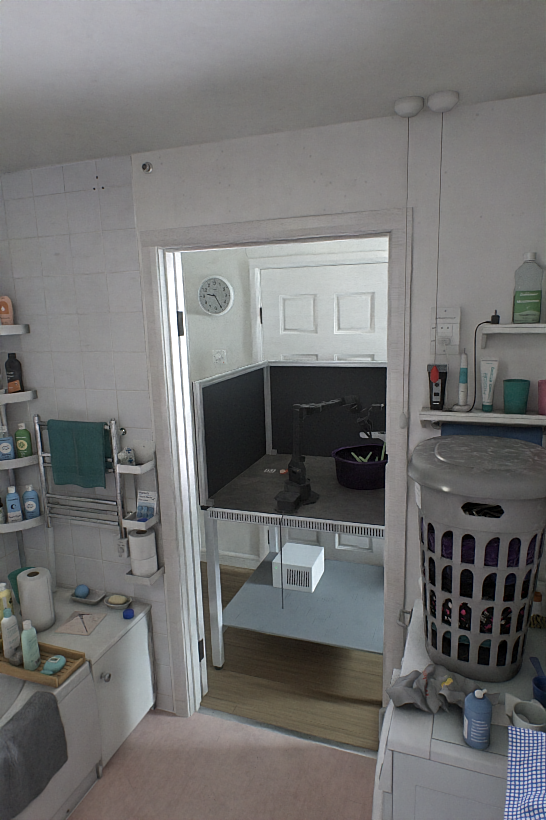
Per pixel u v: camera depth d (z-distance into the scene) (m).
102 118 1.569
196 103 1.476
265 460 3.195
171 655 2.343
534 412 1.619
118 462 2.148
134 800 1.976
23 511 2.472
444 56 1.236
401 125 1.616
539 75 1.357
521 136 1.516
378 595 2.872
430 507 1.281
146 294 2.015
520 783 0.721
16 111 1.495
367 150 1.663
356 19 1.063
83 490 2.331
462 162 1.579
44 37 1.096
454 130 1.570
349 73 1.312
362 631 2.562
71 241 2.101
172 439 2.128
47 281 2.177
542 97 1.481
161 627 2.332
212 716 2.370
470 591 1.278
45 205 2.109
